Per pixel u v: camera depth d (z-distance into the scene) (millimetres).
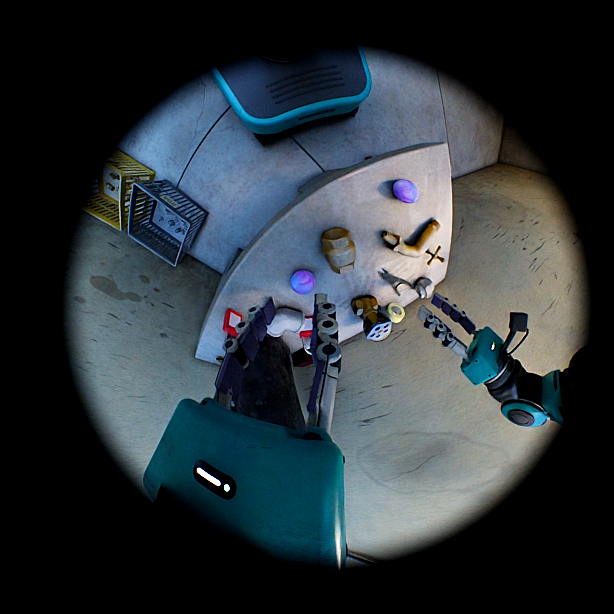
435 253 200
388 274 255
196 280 534
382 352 409
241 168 293
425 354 321
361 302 287
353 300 296
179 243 400
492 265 207
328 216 147
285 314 243
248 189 408
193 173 177
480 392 138
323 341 88
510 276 143
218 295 196
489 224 207
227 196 384
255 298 226
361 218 156
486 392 123
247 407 173
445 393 221
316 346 85
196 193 269
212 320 232
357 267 231
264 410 180
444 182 90
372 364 412
